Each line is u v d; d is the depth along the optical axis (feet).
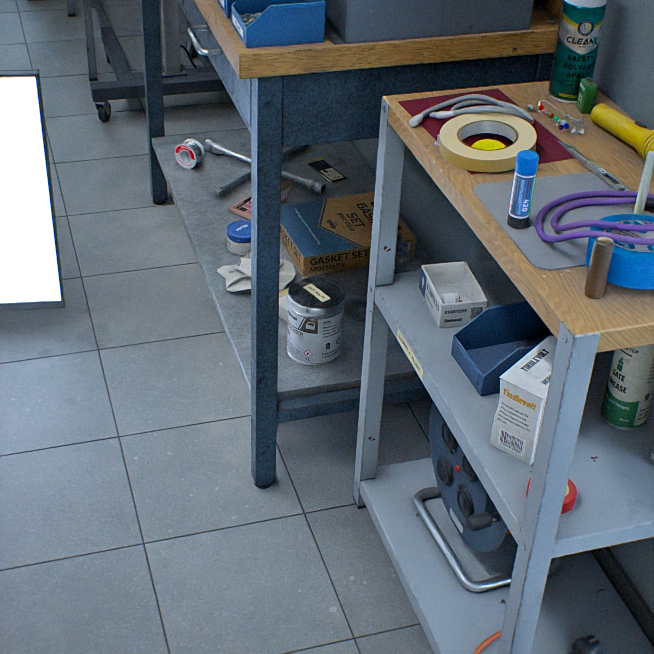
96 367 8.105
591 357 4.083
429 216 8.400
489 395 5.392
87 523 6.868
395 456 7.467
